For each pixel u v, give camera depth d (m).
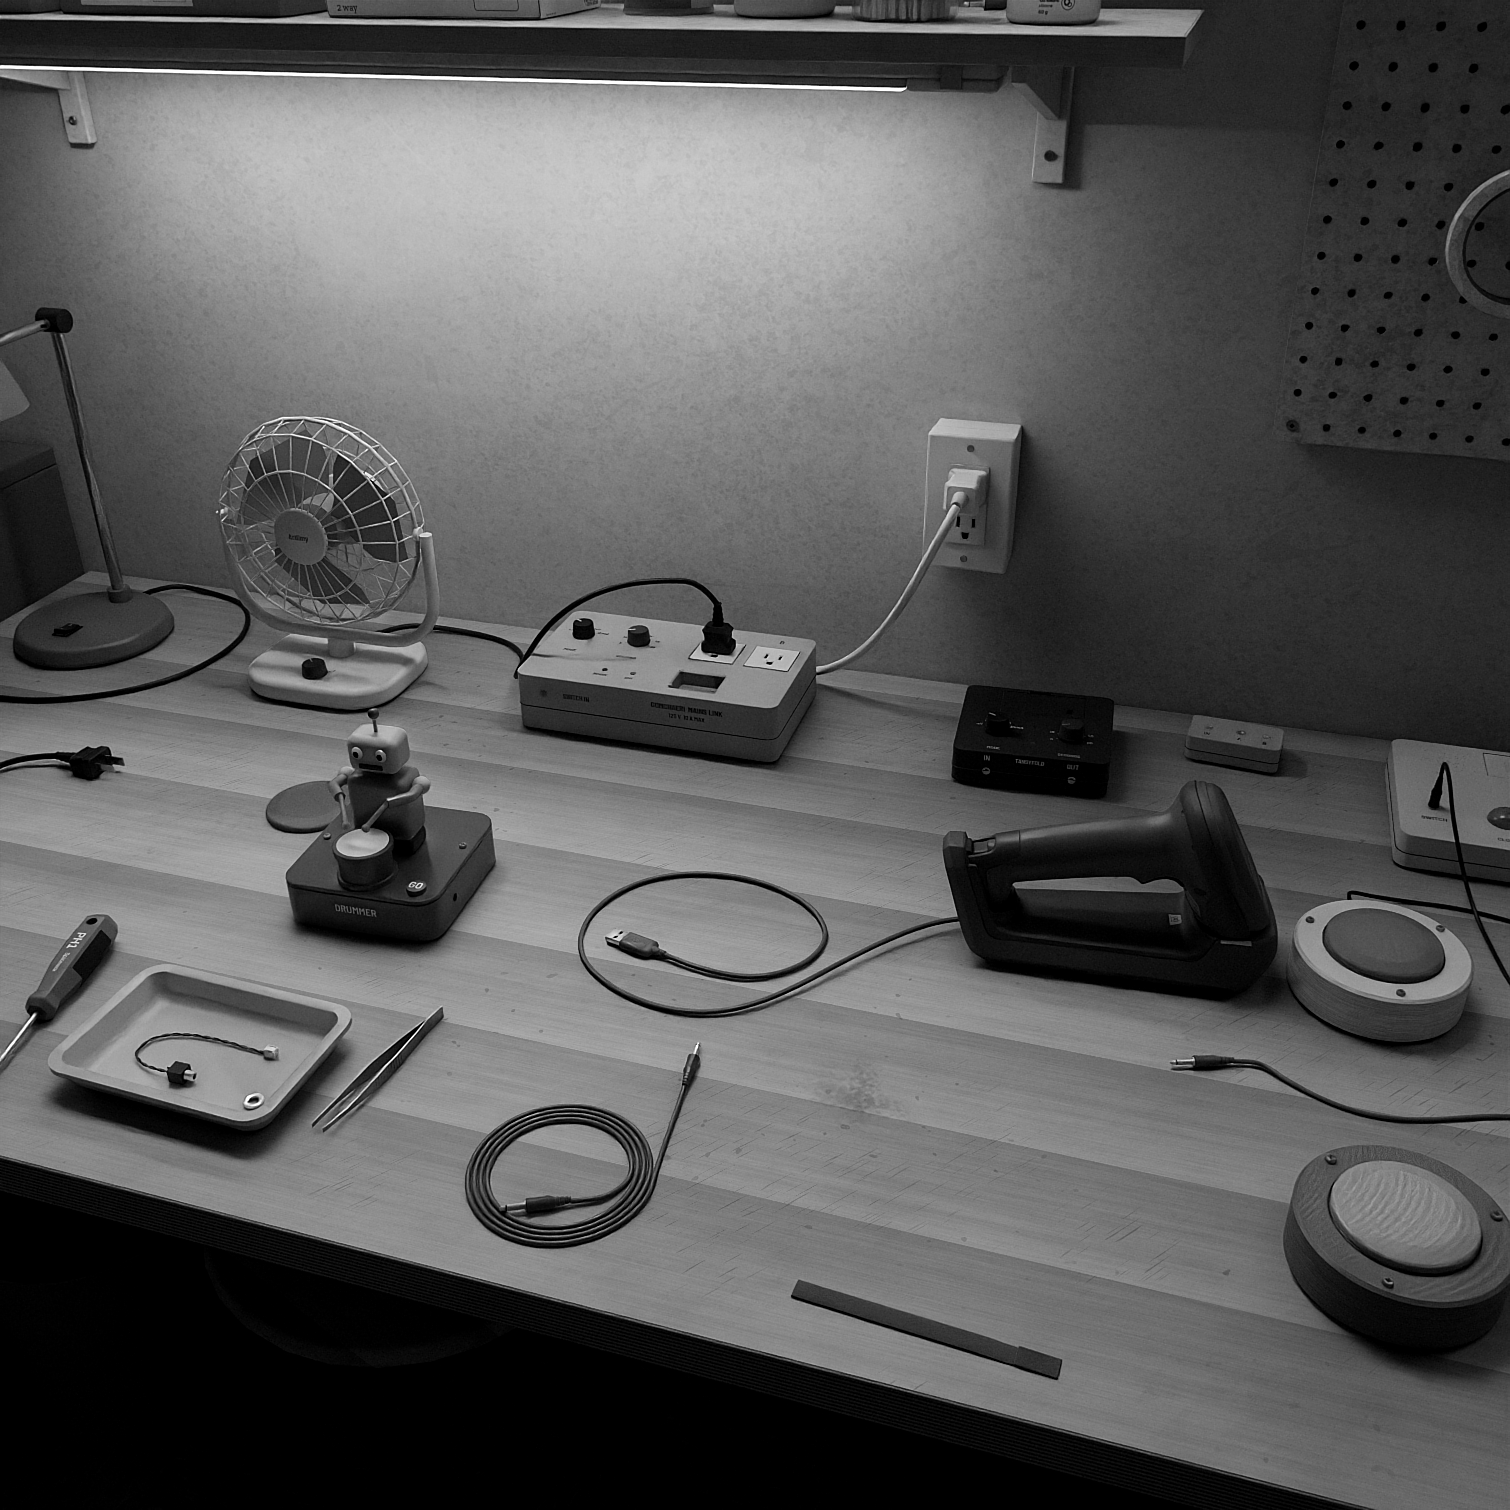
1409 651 1.248
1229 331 1.170
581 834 1.175
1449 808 1.137
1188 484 1.237
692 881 1.118
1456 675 1.246
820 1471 1.534
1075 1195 0.848
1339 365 1.137
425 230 1.332
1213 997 0.996
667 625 1.375
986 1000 0.996
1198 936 0.995
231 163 1.357
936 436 1.235
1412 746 1.218
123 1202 0.866
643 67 1.058
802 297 1.259
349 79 1.286
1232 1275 0.799
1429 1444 0.712
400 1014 0.991
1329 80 1.069
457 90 1.262
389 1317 1.097
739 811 1.202
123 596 1.510
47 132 1.398
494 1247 0.821
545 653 1.328
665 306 1.299
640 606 1.452
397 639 1.378
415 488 1.465
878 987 1.009
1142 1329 0.770
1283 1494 0.695
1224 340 1.175
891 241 1.215
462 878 1.081
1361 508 1.205
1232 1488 0.703
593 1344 0.797
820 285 1.249
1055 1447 0.726
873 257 1.225
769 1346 0.763
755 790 1.229
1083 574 1.302
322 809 1.196
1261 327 1.162
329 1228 0.833
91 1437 1.544
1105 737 1.232
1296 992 0.989
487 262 1.329
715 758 1.275
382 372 1.414
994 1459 1.544
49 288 1.481
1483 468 1.163
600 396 1.358
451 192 1.307
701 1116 0.906
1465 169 1.049
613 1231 0.829
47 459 1.568
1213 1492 0.708
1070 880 1.114
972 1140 0.886
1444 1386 0.739
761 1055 0.952
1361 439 1.156
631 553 1.427
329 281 1.384
